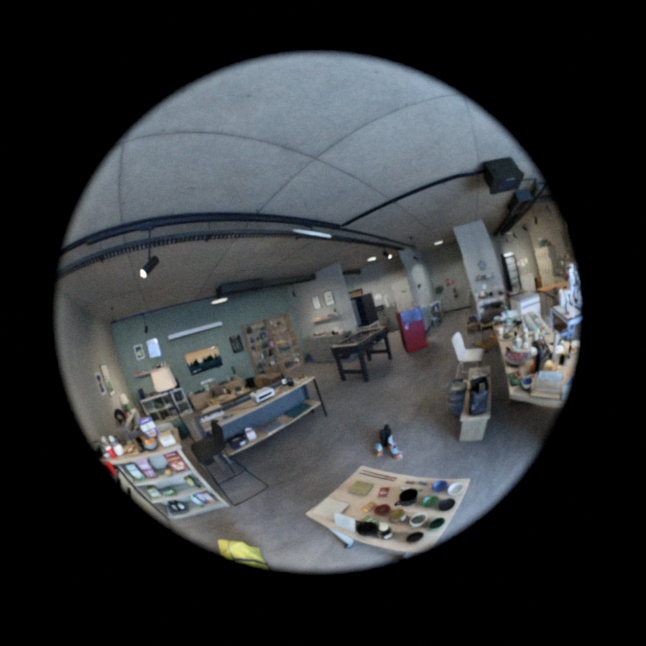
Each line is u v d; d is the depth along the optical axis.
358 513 0.482
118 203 0.609
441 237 5.325
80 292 0.954
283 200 1.797
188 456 1.201
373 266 8.163
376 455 1.732
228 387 5.054
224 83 0.235
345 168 1.440
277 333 6.741
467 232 3.942
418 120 0.703
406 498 0.478
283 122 0.736
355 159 1.308
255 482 1.583
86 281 0.950
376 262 7.961
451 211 2.899
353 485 0.688
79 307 1.124
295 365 6.898
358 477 0.759
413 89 0.353
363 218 2.846
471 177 1.477
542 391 0.487
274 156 1.079
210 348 5.237
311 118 0.744
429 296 7.233
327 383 4.644
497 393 1.622
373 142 1.065
